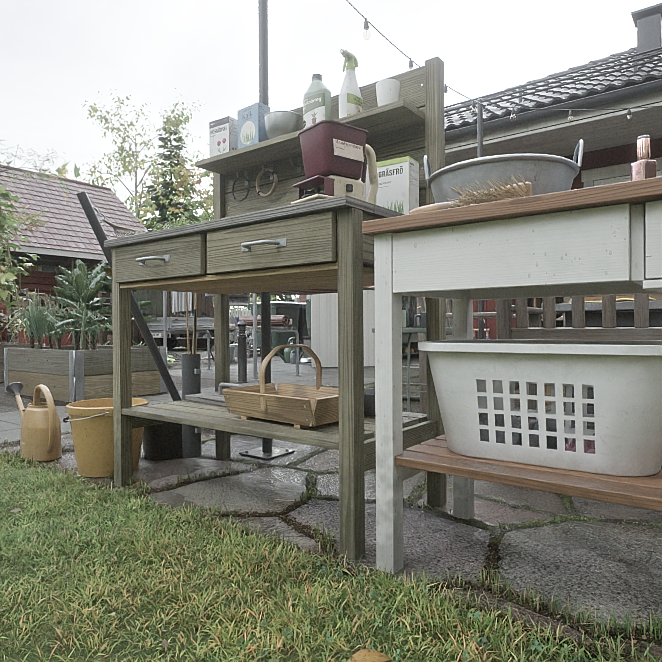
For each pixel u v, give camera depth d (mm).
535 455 1080
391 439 1168
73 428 1967
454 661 850
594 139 5369
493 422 1118
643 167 872
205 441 2558
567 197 922
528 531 1414
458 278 1072
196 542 1332
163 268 1654
